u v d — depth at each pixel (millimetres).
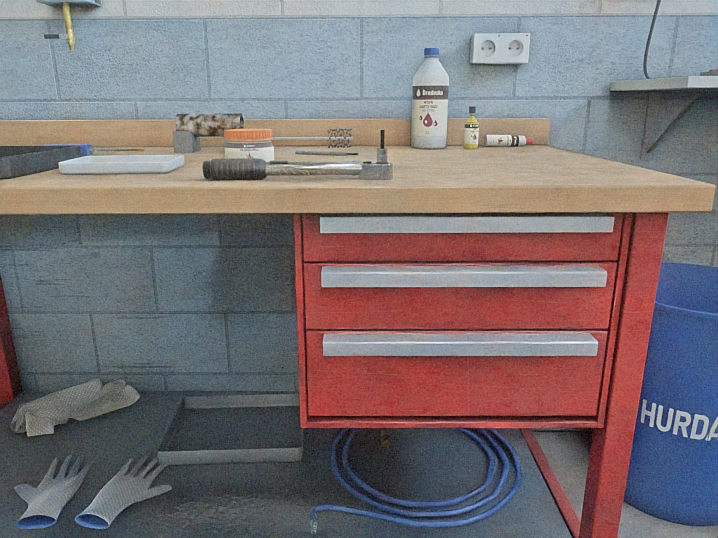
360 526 1133
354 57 1448
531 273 846
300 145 1493
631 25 1421
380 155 851
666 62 1445
